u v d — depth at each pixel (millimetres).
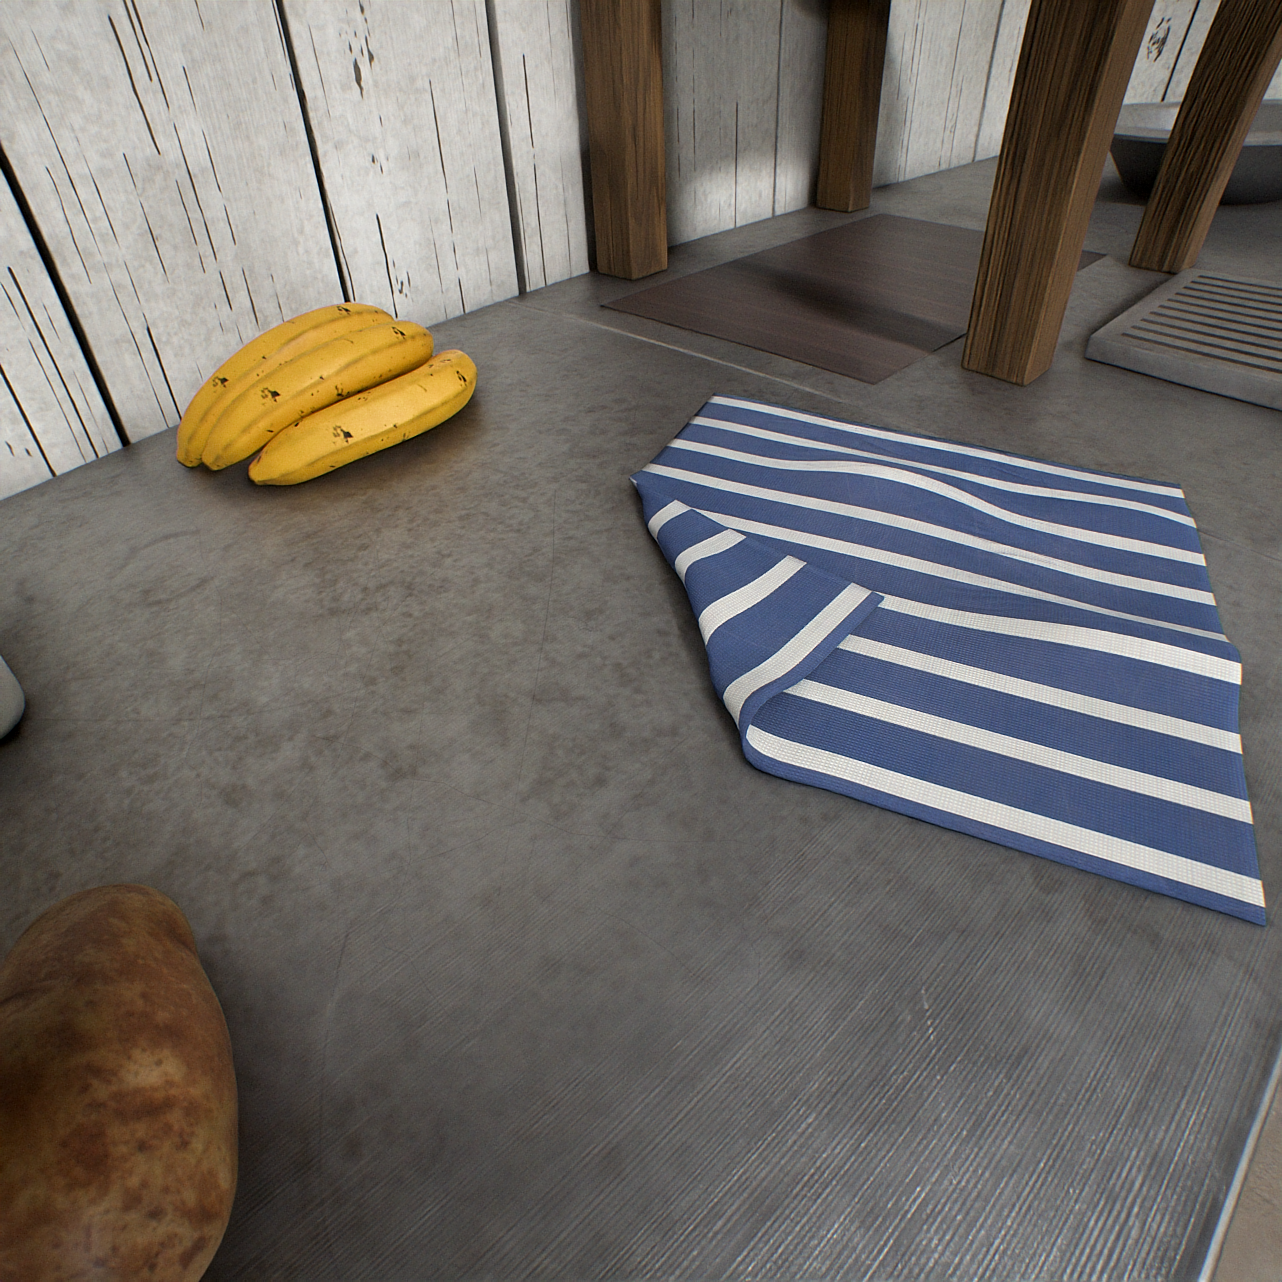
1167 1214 149
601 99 565
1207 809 221
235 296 489
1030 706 259
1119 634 268
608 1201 161
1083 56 344
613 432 432
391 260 554
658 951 207
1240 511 340
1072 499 347
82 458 470
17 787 265
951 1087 173
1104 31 334
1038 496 354
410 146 521
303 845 240
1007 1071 174
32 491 446
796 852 226
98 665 314
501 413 461
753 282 622
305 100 462
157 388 482
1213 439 393
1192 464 374
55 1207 123
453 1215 161
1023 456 385
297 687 295
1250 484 357
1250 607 289
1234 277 551
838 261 659
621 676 287
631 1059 185
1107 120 367
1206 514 340
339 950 212
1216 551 318
